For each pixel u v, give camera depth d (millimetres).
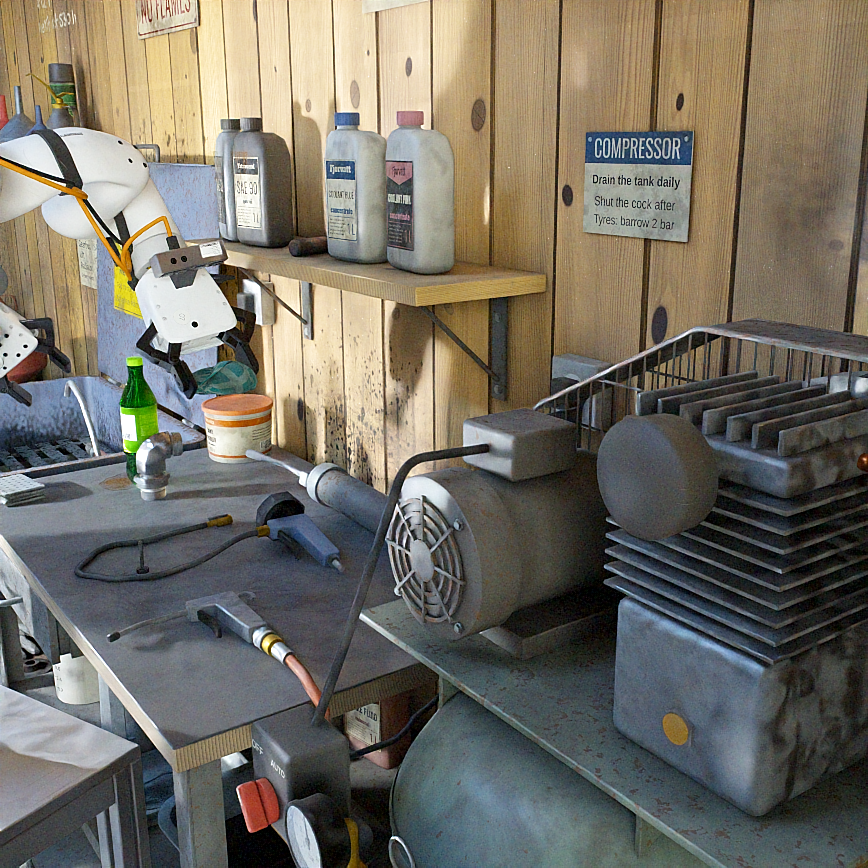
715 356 1160
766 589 694
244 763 1621
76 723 1210
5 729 1199
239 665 1209
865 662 759
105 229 1190
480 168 1449
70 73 2735
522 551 925
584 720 856
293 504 1567
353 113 1472
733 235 1114
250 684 1167
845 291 1011
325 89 1761
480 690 903
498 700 887
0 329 1498
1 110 3114
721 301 1141
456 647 980
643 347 1252
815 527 696
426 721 1824
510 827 804
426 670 1227
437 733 921
